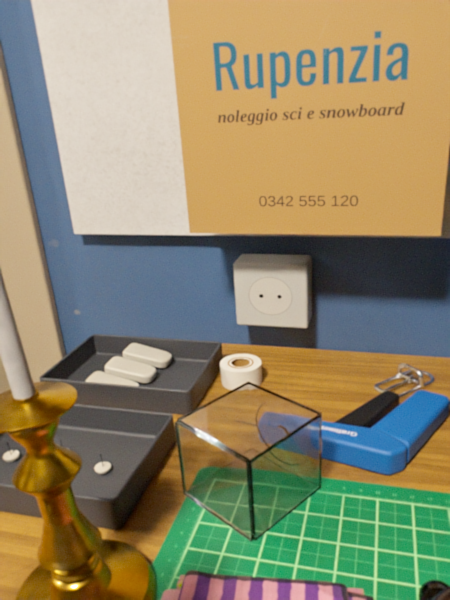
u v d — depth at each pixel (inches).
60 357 30.27
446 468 17.64
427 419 18.77
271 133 19.34
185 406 21.19
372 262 24.17
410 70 17.44
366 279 24.56
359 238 23.87
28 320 29.75
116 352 26.72
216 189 20.69
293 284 23.74
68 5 22.19
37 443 11.17
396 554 14.31
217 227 21.31
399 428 18.30
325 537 14.99
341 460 17.96
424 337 24.99
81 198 25.63
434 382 22.88
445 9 16.54
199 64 19.00
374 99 18.05
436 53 17.07
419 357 25.11
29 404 10.94
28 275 28.52
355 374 23.89
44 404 10.97
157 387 23.47
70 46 22.85
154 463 17.84
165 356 25.14
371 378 23.48
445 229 22.05
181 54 19.01
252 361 23.46
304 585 13.22
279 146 19.45
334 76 18.07
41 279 28.41
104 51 22.58
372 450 17.26
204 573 13.63
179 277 26.93
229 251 25.69
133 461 18.65
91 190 25.33
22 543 15.51
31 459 11.44
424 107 17.78
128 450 19.27
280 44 18.09
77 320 29.60
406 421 18.68
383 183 19.07
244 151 19.84
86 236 27.31
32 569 14.61
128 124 23.60
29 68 24.50
